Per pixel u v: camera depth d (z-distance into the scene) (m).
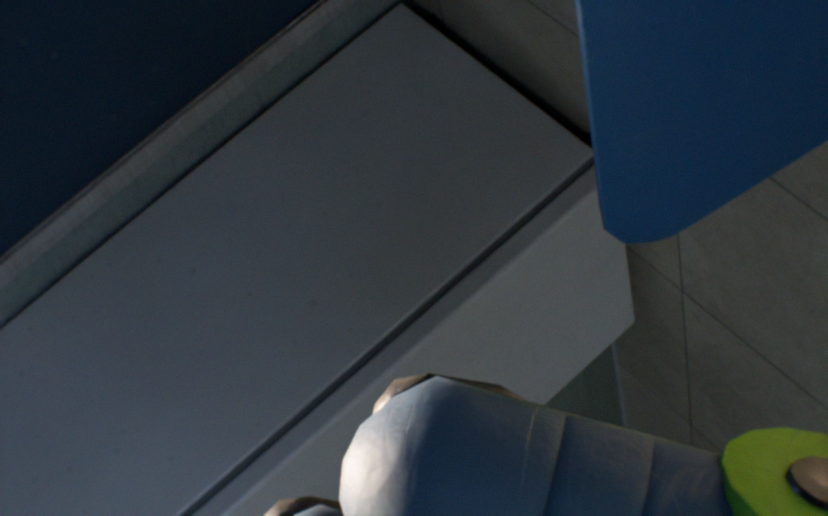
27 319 3.090
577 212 3.011
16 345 3.063
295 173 3.155
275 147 3.197
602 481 0.094
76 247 3.136
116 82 2.935
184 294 3.054
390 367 2.895
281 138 3.206
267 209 3.122
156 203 3.178
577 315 3.291
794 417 3.280
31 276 3.095
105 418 2.943
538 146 3.085
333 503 0.115
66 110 2.889
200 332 3.004
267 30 3.139
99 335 3.041
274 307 3.003
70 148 2.957
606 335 3.457
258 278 3.043
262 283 3.036
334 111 3.217
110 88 2.934
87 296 3.092
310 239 3.068
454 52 3.241
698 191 0.975
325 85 3.256
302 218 3.096
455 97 3.181
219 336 2.992
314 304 2.991
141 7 2.862
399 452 0.095
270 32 3.149
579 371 3.475
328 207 3.099
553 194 3.032
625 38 0.808
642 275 3.426
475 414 0.096
